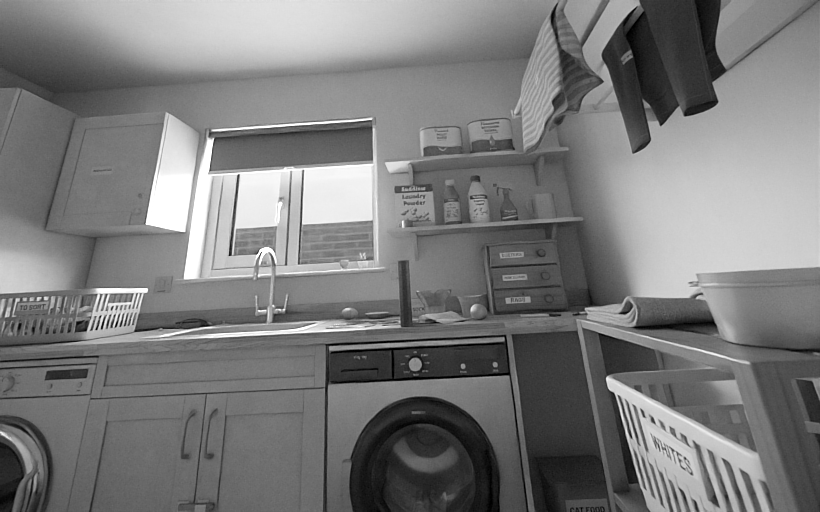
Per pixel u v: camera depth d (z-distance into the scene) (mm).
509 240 2016
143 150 1976
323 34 2064
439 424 1238
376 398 1303
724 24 917
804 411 729
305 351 1359
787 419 339
